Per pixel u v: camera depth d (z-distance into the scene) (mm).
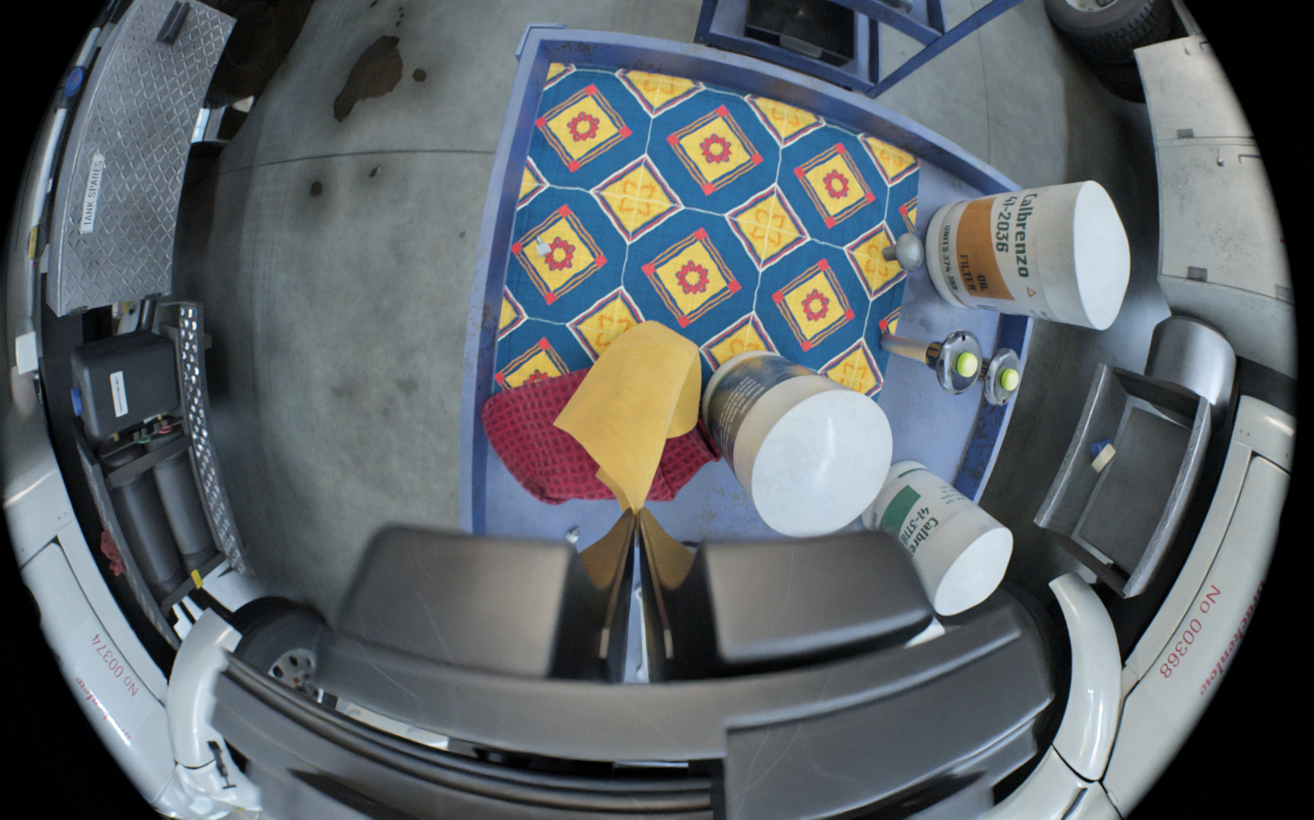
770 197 301
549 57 266
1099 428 775
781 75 244
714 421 288
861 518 373
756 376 260
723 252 312
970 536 225
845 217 305
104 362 352
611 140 291
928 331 329
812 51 761
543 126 287
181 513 681
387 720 750
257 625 969
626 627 93
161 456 601
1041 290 184
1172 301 481
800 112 284
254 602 1081
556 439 334
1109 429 779
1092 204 127
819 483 191
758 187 299
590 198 301
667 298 320
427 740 582
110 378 380
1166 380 505
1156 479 529
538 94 276
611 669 53
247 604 1036
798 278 317
